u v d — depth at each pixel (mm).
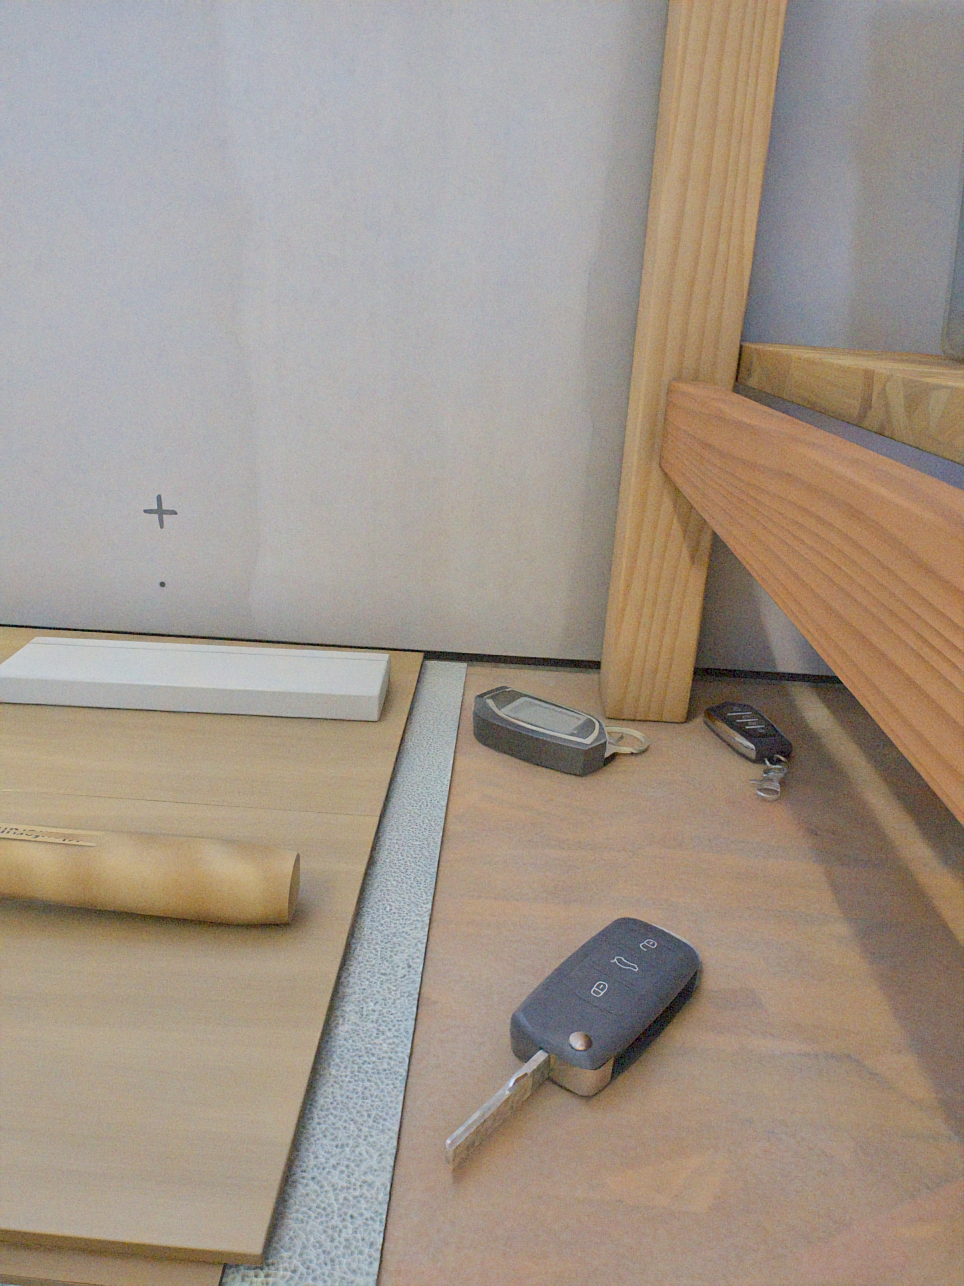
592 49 431
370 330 484
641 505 445
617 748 444
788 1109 252
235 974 279
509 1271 206
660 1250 212
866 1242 215
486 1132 235
